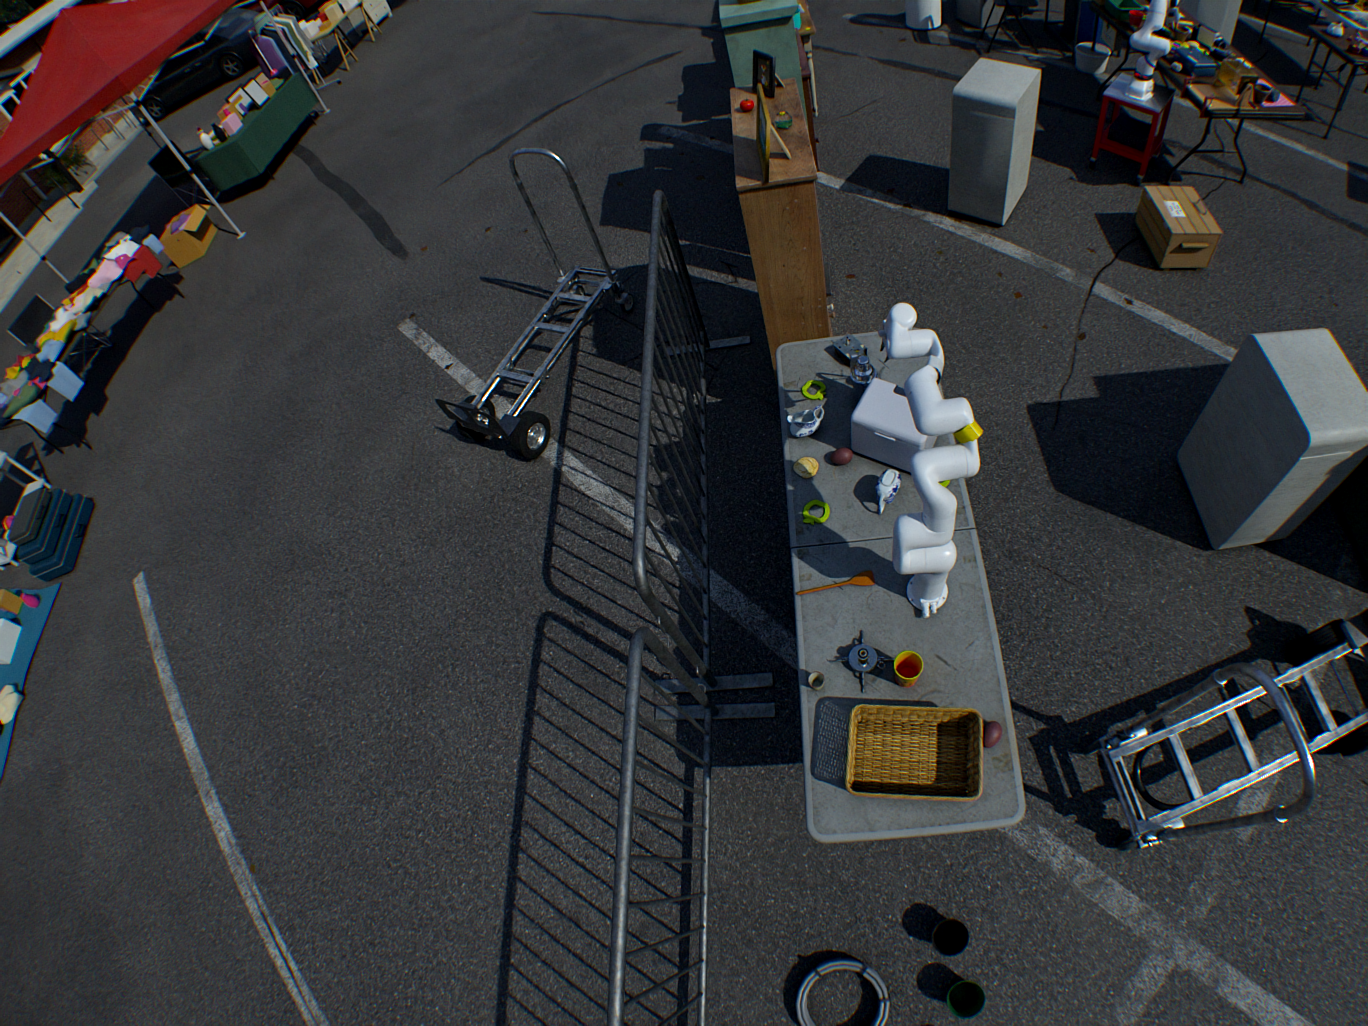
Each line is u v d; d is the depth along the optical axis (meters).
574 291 4.073
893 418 2.084
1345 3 3.439
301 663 3.183
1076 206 3.782
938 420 1.530
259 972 2.312
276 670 3.192
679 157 4.947
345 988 2.239
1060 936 1.894
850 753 1.653
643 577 1.839
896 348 1.690
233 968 2.333
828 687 1.883
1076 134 4.200
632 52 6.431
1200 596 2.400
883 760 1.728
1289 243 3.271
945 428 1.539
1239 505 2.245
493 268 4.659
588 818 2.501
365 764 2.807
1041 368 3.185
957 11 5.475
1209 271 3.286
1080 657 2.412
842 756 1.767
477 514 3.455
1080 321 3.291
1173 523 2.596
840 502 2.201
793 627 2.766
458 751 2.762
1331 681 2.052
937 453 1.555
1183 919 1.797
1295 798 1.881
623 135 5.355
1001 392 3.162
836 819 1.678
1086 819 2.088
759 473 3.215
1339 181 3.470
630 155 5.129
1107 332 3.214
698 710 2.647
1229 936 1.711
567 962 2.198
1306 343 1.945
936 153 4.341
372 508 3.653
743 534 3.056
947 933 1.998
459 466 3.670
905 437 2.048
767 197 2.237
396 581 3.336
